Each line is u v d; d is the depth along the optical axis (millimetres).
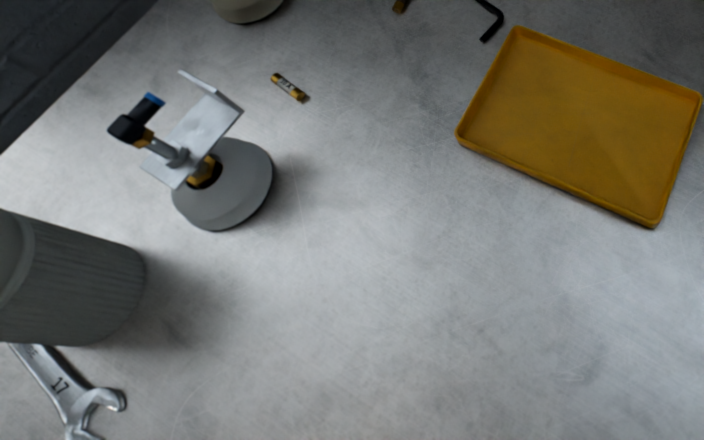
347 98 595
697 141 562
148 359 481
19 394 471
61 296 433
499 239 522
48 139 581
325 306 498
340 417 458
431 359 476
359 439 450
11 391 472
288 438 452
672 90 579
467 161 558
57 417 463
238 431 455
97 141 578
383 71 609
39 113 961
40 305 418
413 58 616
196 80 472
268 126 582
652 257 511
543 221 529
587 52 590
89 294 456
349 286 505
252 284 508
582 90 589
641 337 480
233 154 531
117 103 599
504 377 468
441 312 493
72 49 969
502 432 450
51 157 571
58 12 927
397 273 510
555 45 606
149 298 505
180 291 507
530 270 508
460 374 470
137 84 609
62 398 463
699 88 590
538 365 472
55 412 464
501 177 550
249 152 540
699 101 560
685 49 613
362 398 464
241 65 617
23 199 551
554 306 493
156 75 614
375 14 645
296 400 464
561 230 524
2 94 900
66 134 583
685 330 482
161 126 585
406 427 453
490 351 478
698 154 556
